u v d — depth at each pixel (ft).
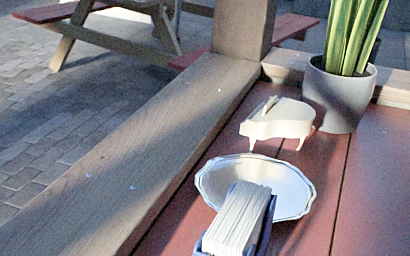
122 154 2.600
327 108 3.267
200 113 3.126
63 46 11.612
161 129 2.889
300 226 2.441
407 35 17.986
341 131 3.360
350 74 3.255
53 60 12.008
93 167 2.466
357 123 3.389
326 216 2.533
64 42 11.540
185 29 16.305
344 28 3.122
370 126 3.543
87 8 10.710
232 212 1.942
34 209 2.131
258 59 4.121
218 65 3.948
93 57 13.217
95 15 16.935
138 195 2.286
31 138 9.110
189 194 2.606
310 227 2.440
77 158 8.629
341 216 2.543
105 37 10.539
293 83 4.148
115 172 2.442
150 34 15.491
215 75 3.744
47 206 2.157
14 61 12.487
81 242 1.970
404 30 18.412
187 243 2.260
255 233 1.969
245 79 3.721
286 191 2.615
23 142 8.960
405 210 2.639
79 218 2.102
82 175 2.394
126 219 2.122
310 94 3.317
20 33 14.518
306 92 3.358
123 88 11.537
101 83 11.694
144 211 2.184
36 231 2.006
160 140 2.770
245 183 2.134
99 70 12.414
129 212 2.167
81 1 10.735
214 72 3.799
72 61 12.828
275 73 4.095
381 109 3.836
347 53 3.158
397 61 15.108
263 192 2.079
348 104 3.219
